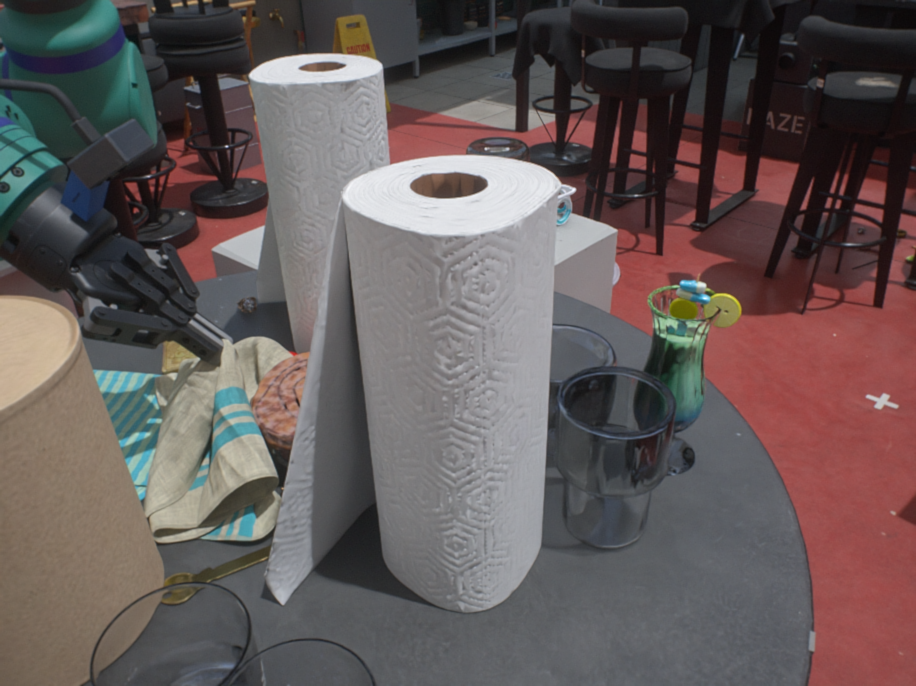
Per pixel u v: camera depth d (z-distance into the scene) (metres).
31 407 0.398
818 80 2.473
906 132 2.467
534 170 0.441
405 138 4.735
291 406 0.623
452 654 0.491
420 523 0.487
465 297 0.387
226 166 3.762
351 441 0.534
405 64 6.467
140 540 0.505
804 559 0.549
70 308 1.310
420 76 6.091
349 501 0.569
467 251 0.373
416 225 0.379
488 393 0.423
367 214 0.392
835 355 2.583
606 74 2.872
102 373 0.748
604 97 3.160
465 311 0.391
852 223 3.485
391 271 0.397
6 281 1.198
